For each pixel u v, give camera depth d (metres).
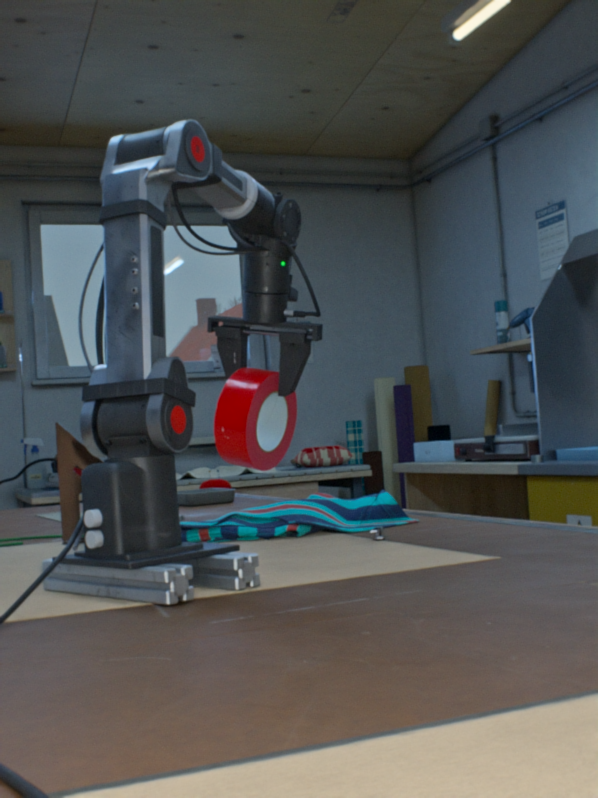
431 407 4.854
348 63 4.107
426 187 5.008
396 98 4.465
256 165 4.853
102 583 0.908
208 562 0.915
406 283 5.110
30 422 4.394
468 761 0.392
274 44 3.890
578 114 3.835
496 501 4.223
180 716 0.491
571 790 0.352
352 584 0.888
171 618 0.776
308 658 0.603
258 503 2.125
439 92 4.458
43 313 4.495
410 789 0.365
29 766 0.425
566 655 0.561
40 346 4.482
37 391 4.413
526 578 0.850
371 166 5.079
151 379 0.916
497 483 4.230
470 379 4.707
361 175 5.056
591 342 3.352
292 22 3.752
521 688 0.498
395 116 4.642
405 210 5.134
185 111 4.339
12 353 4.370
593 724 0.427
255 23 3.727
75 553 0.933
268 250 1.233
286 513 1.401
